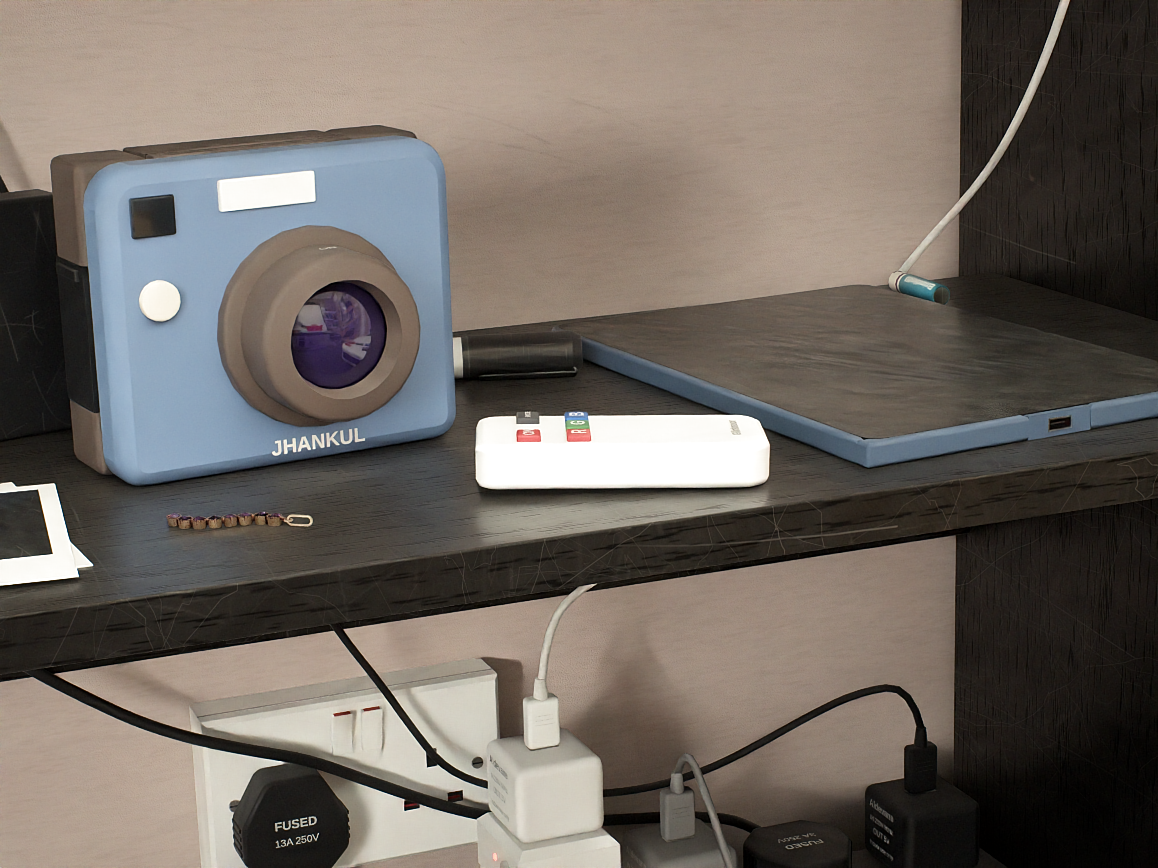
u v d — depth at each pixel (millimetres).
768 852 1139
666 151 1145
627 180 1141
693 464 790
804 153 1173
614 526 757
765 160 1166
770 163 1168
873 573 1243
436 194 849
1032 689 1177
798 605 1230
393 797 1131
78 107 1035
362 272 808
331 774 1116
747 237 1172
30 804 1097
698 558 769
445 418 869
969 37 1159
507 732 1182
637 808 1220
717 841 1087
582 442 791
